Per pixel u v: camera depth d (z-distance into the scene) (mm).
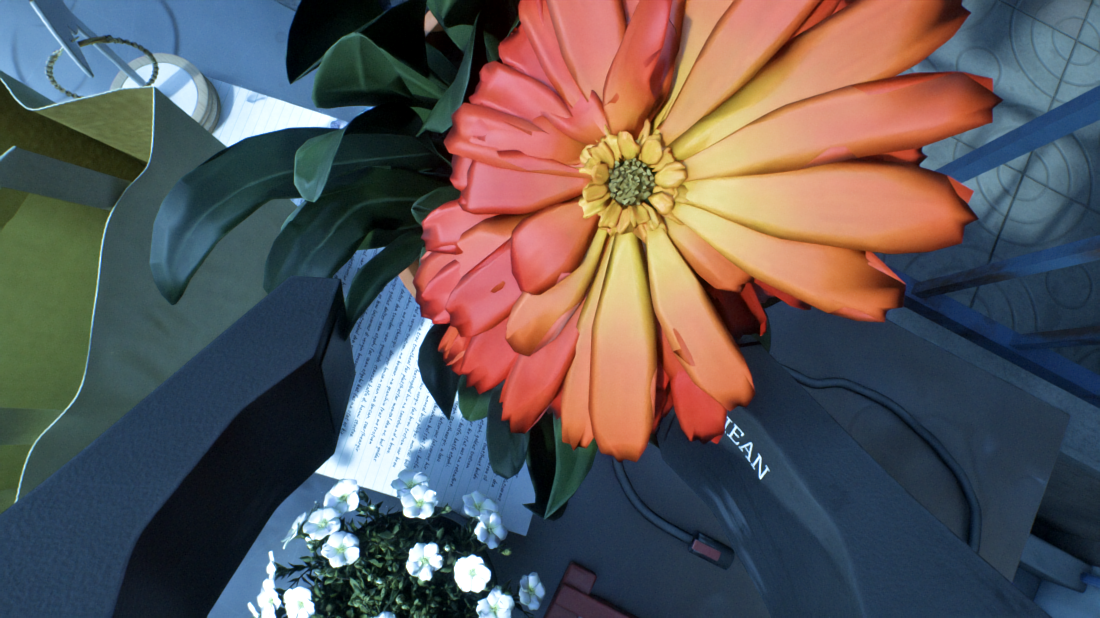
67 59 506
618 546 488
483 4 99
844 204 66
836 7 71
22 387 336
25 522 64
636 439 77
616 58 71
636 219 73
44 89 501
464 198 81
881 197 65
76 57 341
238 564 88
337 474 477
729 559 475
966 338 718
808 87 67
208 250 114
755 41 68
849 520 78
